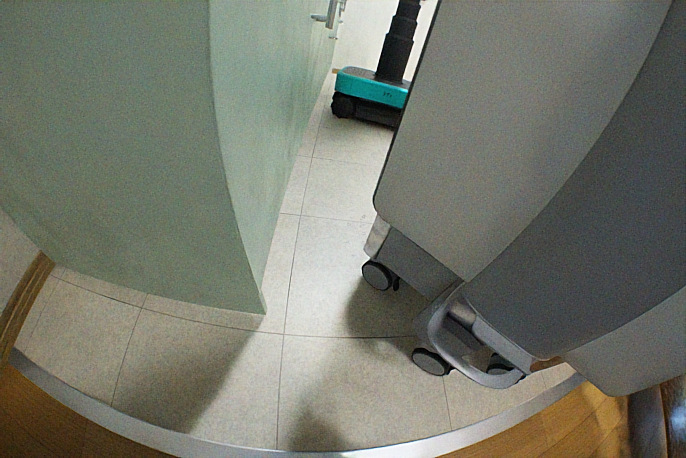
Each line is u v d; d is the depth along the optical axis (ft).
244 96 0.494
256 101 0.595
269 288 1.323
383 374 1.100
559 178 0.301
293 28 0.770
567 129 0.257
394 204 0.603
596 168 0.229
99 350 0.679
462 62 0.321
